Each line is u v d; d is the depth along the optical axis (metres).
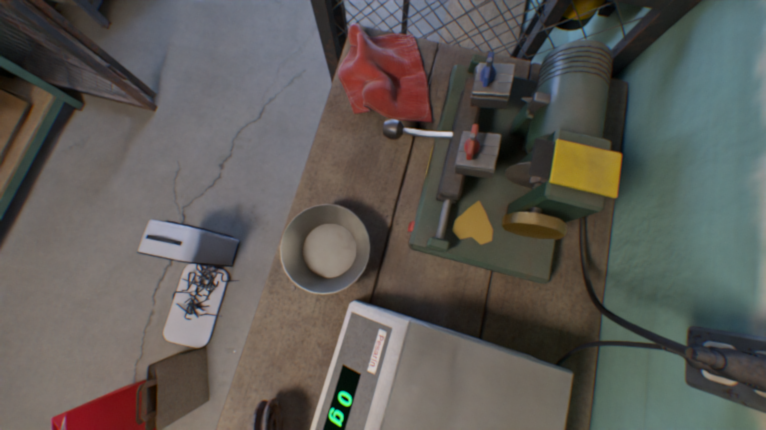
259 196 1.476
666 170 0.444
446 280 0.502
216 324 1.355
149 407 1.073
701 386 0.288
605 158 0.362
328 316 0.493
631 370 0.417
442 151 0.507
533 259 0.468
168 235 1.097
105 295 1.390
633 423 0.395
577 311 0.489
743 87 0.367
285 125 1.553
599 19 0.762
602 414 0.446
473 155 0.406
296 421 0.462
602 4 0.708
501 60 0.587
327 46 0.765
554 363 0.473
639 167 0.498
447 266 0.507
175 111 1.580
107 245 1.438
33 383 1.318
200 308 1.335
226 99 1.590
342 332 0.447
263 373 0.477
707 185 0.379
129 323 1.363
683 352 0.247
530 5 1.490
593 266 0.503
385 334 0.415
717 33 0.421
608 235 0.513
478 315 0.490
